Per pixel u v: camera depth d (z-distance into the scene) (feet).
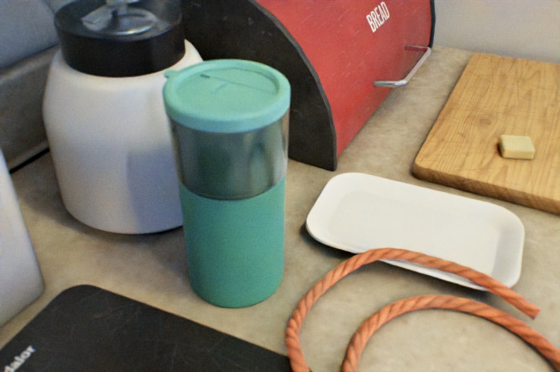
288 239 1.755
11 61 2.021
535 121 2.221
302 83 1.899
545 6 2.709
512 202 1.908
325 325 1.491
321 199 1.835
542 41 2.790
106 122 1.525
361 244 1.710
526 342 1.467
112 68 1.506
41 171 2.027
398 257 1.599
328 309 1.534
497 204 1.909
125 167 1.579
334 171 2.052
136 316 1.435
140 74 1.531
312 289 1.548
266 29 1.854
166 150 1.585
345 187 1.928
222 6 1.889
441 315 1.527
